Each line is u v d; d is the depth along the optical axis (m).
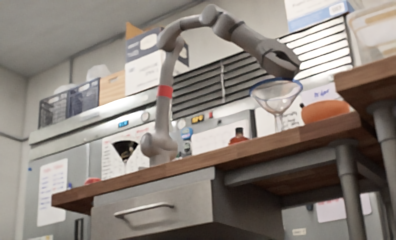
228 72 3.459
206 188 1.451
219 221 1.440
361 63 2.981
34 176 4.216
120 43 5.577
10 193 5.700
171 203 1.502
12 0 4.965
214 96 3.457
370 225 2.621
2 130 5.828
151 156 1.701
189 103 3.559
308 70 3.130
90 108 4.130
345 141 1.334
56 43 5.678
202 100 3.502
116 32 5.542
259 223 1.626
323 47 3.121
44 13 5.177
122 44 5.555
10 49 5.741
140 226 1.539
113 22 5.374
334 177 1.638
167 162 1.568
